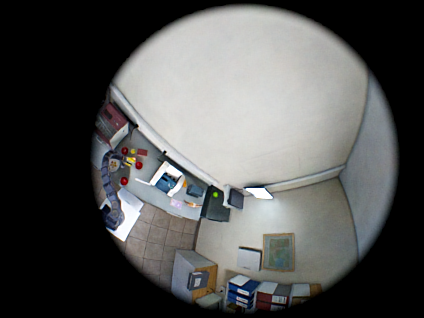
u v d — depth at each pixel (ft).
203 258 3.283
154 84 0.991
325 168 2.653
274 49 0.713
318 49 0.519
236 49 0.760
